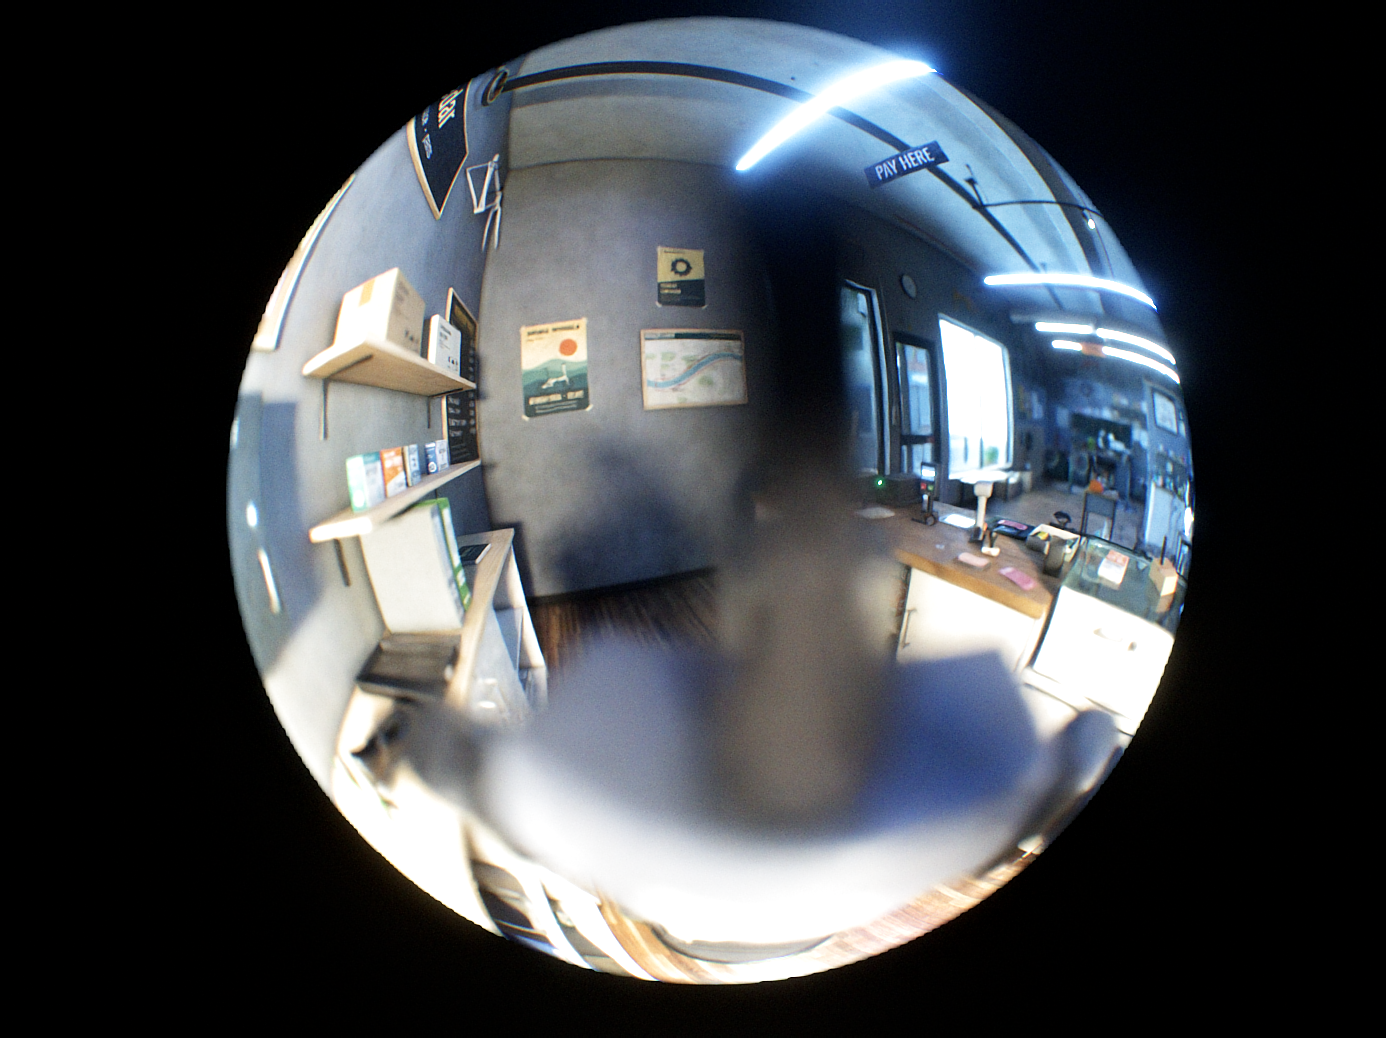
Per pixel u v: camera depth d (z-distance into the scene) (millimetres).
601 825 91
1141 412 2717
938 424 4250
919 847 59
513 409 2457
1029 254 2546
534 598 2752
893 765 105
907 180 2204
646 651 212
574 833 100
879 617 63
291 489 295
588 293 2476
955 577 839
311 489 390
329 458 481
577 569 2859
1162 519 1179
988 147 805
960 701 130
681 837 86
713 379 62
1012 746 84
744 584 69
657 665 198
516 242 2120
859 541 60
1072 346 4842
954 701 131
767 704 73
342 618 452
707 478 68
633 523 2967
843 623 63
